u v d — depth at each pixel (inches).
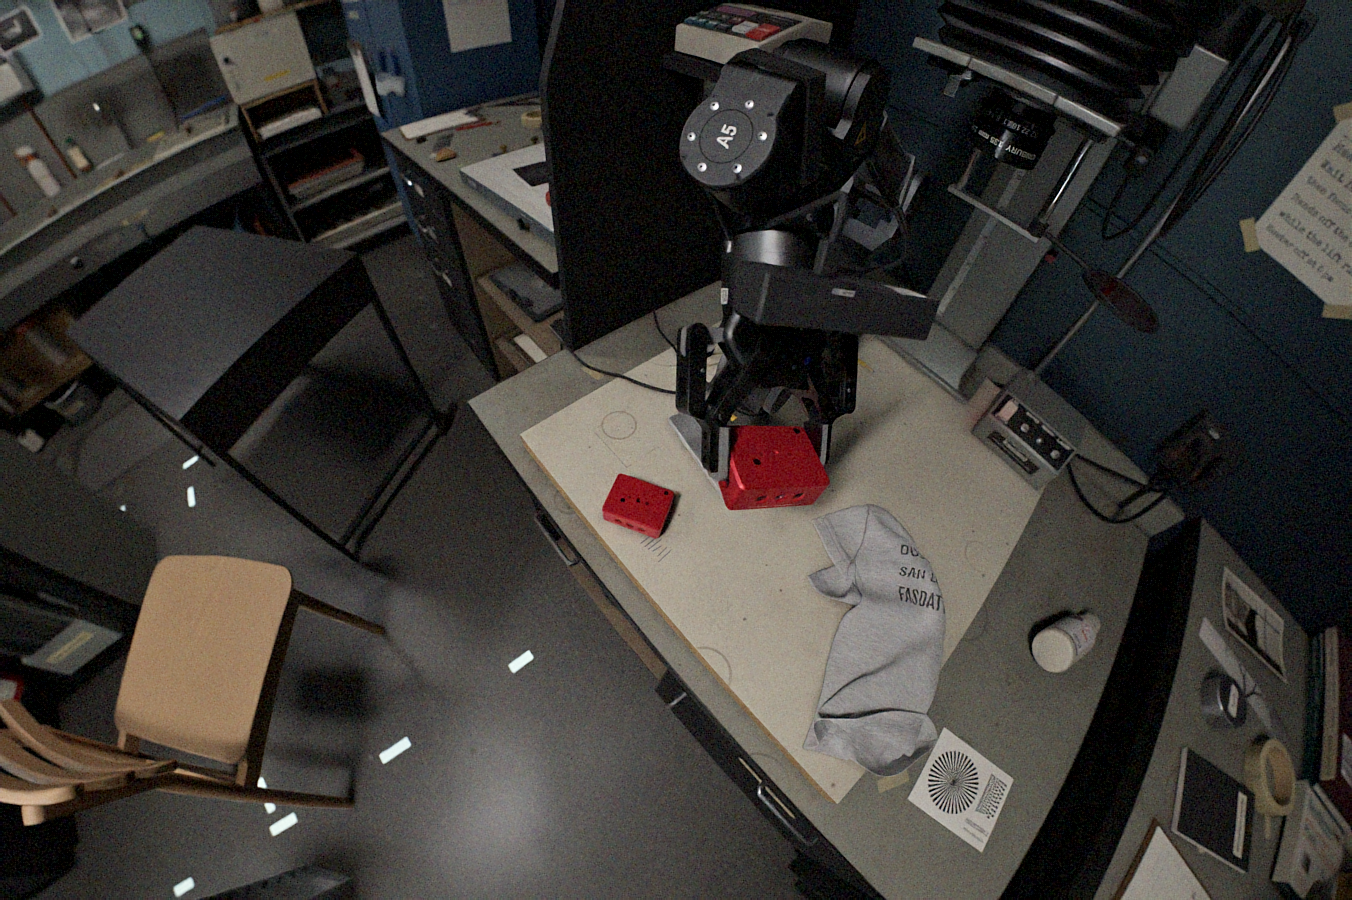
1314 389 12.29
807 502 12.59
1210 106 11.41
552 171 19.54
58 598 29.11
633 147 21.28
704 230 29.78
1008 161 9.78
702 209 28.10
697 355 10.91
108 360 28.70
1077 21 5.59
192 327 31.01
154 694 24.81
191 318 31.73
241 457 57.58
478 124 41.75
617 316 30.36
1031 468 23.52
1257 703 13.37
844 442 25.13
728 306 11.29
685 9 16.75
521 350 54.65
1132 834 11.21
